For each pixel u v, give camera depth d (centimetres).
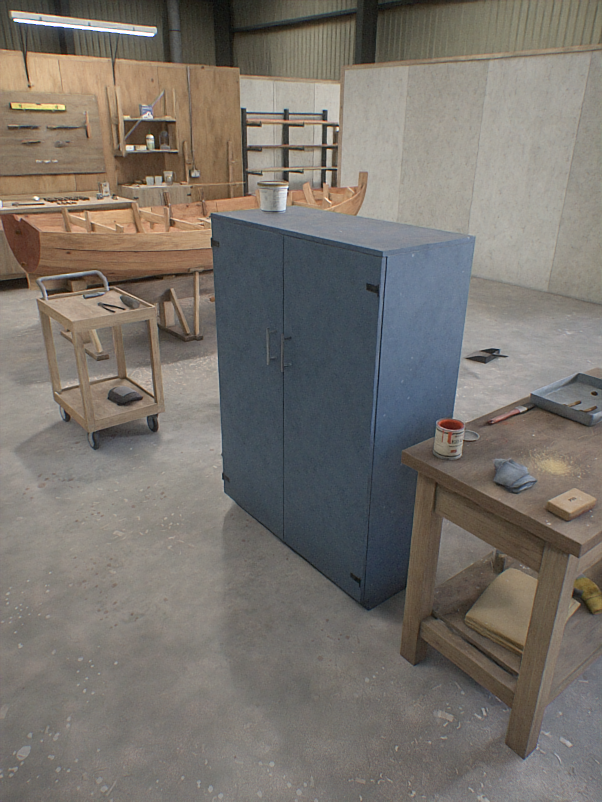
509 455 194.1
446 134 771.9
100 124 760.6
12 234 491.9
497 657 201.9
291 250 221.9
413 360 214.2
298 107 1192.3
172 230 619.7
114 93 759.3
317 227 226.7
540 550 170.6
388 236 210.8
